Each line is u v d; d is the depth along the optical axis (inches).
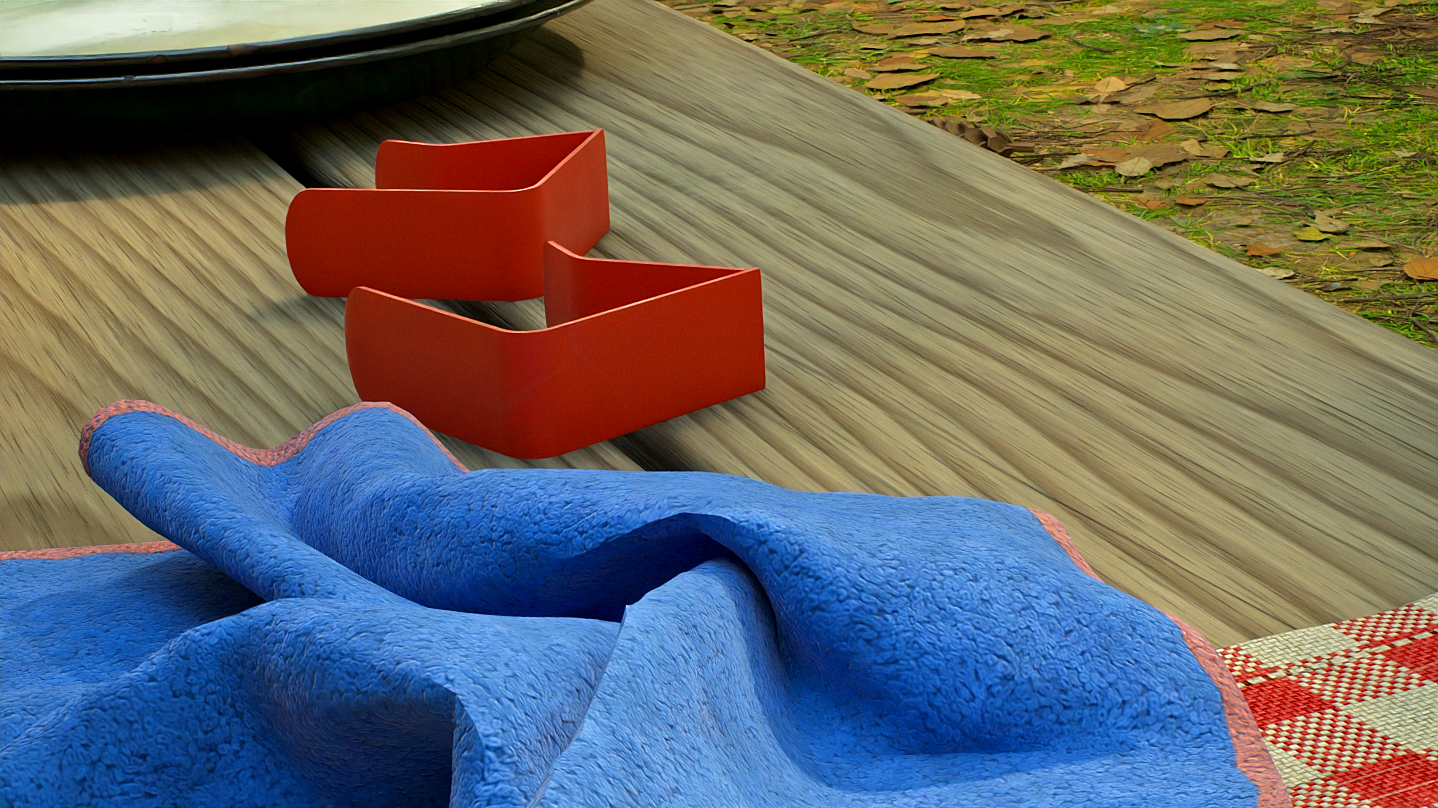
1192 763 14.82
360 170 27.66
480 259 23.39
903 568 15.04
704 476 16.35
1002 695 14.85
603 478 15.99
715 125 28.71
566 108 29.67
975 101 104.97
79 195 27.25
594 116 29.29
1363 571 17.46
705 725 13.78
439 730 13.63
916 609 14.90
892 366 21.47
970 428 20.14
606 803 12.43
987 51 112.99
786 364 21.63
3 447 20.67
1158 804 14.40
